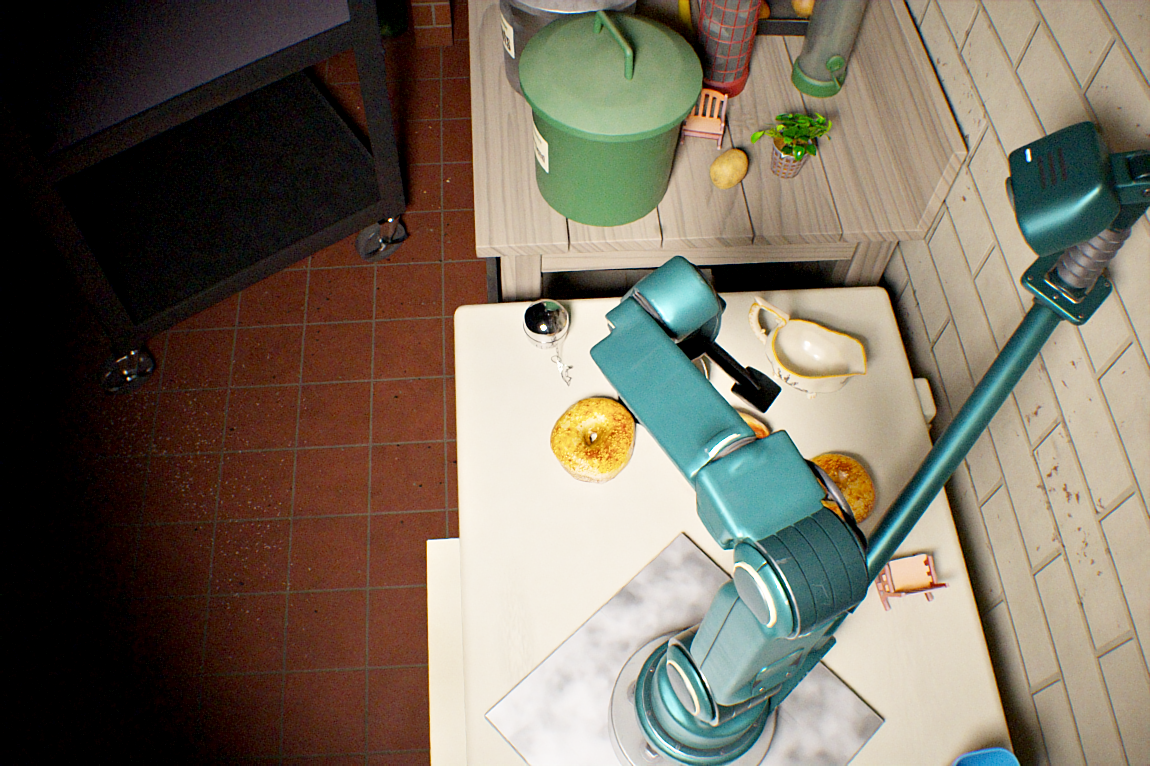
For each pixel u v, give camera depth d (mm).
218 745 1687
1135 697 844
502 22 1235
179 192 2094
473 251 2274
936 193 1149
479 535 1015
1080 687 937
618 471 1041
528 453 1066
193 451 1987
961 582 1001
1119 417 864
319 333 2145
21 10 1705
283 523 1913
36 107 1571
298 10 1706
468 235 2298
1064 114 922
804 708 914
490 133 1270
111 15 1696
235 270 1987
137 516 1908
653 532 1023
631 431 1056
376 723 1720
